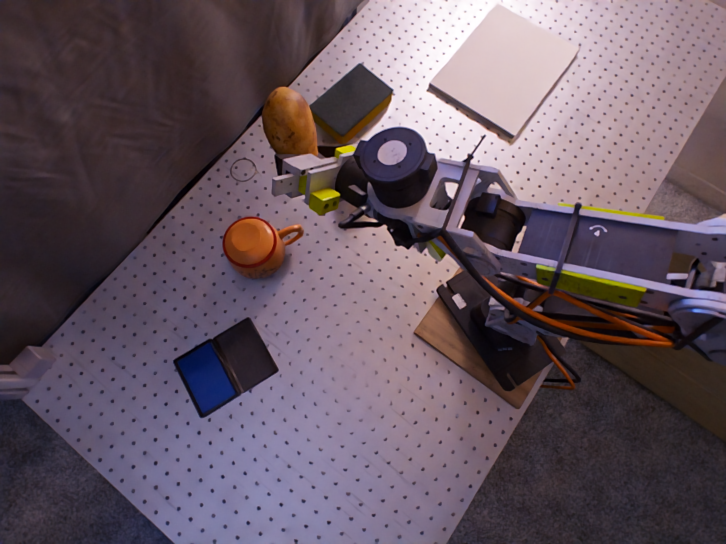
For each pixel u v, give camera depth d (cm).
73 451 129.7
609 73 84.1
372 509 61.9
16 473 127.8
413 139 34.9
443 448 64.3
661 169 78.1
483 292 69.1
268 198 75.8
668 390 126.9
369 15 87.7
